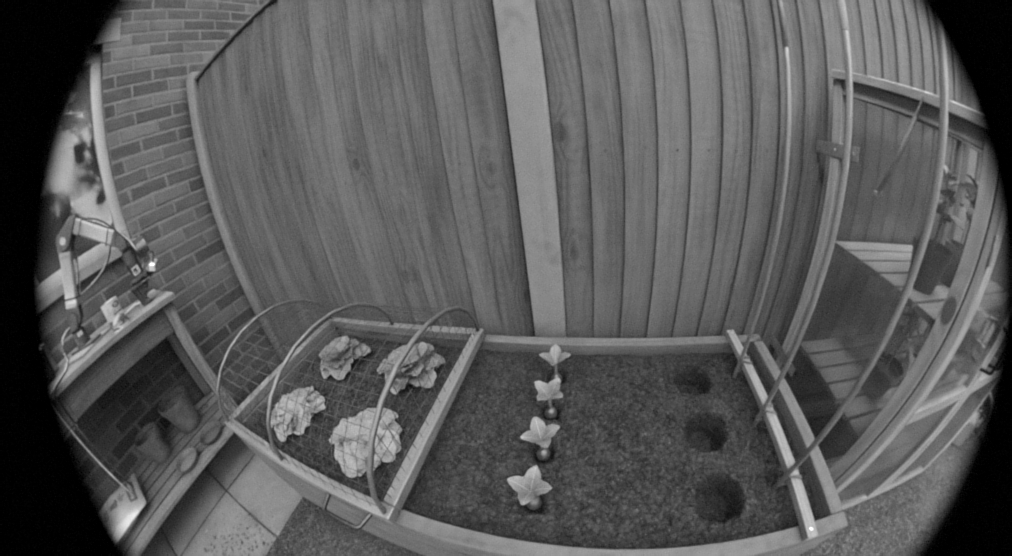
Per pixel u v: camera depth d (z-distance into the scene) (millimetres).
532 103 640
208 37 757
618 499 468
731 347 753
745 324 819
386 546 663
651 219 749
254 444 518
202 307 1035
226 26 837
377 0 576
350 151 819
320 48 664
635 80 593
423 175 814
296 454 584
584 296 898
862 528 336
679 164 664
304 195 941
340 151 830
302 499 764
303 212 975
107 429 363
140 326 481
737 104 552
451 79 675
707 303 813
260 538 575
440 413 640
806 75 447
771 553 270
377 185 857
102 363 309
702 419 613
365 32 632
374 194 883
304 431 658
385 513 412
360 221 942
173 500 422
